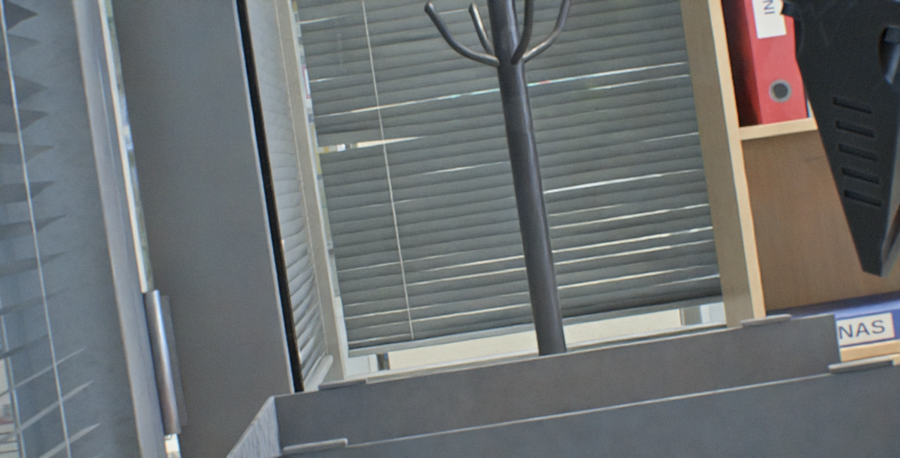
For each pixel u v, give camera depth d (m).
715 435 0.851
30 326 1.244
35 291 1.243
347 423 1.101
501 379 1.101
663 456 0.851
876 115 0.431
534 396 1.101
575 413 0.850
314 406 1.100
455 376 1.101
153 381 1.333
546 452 0.850
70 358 1.244
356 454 0.849
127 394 1.245
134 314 1.296
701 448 0.851
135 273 1.325
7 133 1.240
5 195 1.094
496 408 1.101
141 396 1.274
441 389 1.101
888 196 0.440
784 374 1.102
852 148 0.441
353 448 0.849
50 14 1.239
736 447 0.851
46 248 1.242
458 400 1.101
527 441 0.850
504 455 0.850
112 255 1.245
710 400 0.850
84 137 1.241
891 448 0.852
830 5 0.426
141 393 1.276
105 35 6.321
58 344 1.244
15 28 1.239
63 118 1.240
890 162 0.435
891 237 0.450
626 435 0.850
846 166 0.444
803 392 0.851
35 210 1.242
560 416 0.850
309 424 1.101
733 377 1.102
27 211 1.242
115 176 1.304
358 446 0.849
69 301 1.244
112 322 1.244
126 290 1.278
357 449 0.849
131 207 6.336
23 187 1.108
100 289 1.243
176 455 4.427
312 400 1.100
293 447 0.848
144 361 1.309
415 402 1.101
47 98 1.240
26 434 1.245
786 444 0.851
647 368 1.101
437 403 1.101
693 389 1.102
